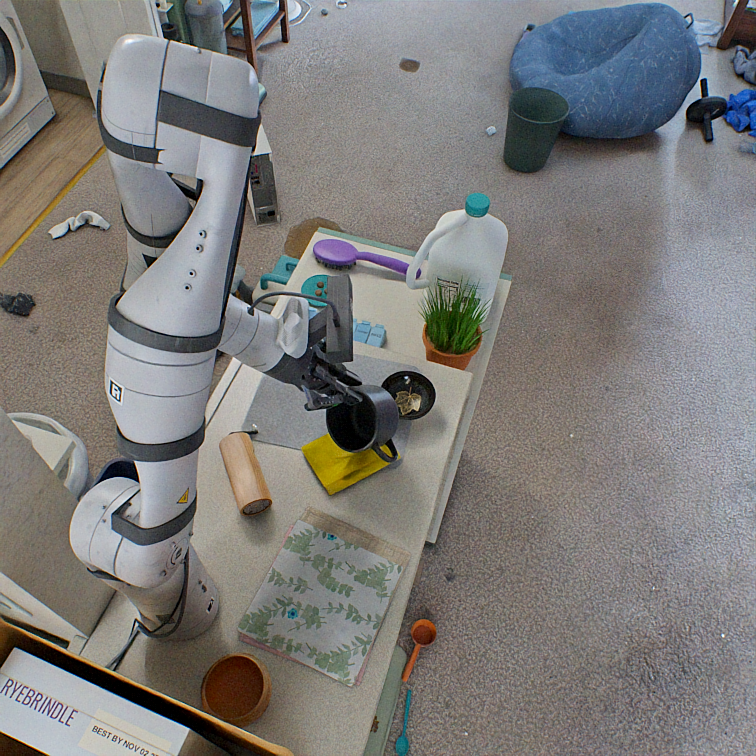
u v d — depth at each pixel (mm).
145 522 622
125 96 451
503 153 2997
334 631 909
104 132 470
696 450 2159
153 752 579
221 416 1100
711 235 2739
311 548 973
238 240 591
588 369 2329
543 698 1723
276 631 906
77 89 3106
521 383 2284
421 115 3137
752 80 3371
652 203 2838
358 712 858
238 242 592
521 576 1902
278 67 3318
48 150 2895
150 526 624
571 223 2751
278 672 881
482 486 2056
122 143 472
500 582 1889
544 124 2693
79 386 2212
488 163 2954
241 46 3114
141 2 2424
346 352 796
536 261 2621
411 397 1119
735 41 3634
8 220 2642
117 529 638
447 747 1651
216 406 1111
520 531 1978
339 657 890
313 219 2711
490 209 2785
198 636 903
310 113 3114
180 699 859
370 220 2722
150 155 481
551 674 1757
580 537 1975
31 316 2372
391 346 1323
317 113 3116
